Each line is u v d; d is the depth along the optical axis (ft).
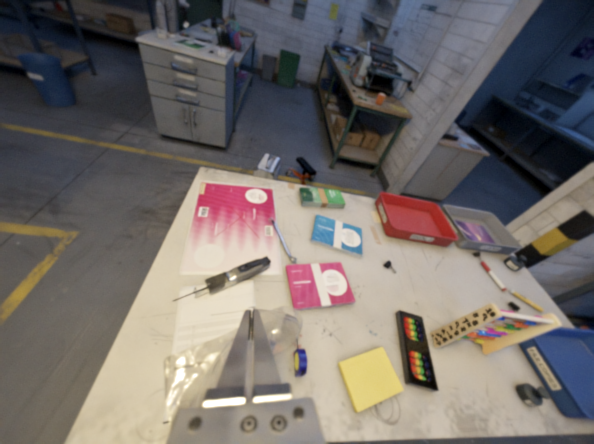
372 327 2.260
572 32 14.436
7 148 6.209
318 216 3.101
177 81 6.805
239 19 13.811
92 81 9.780
